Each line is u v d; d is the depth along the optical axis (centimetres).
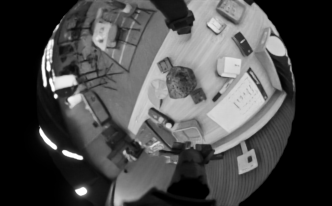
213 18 14.9
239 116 26.2
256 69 16.0
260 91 17.6
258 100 19.1
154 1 5.8
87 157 193.2
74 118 267.9
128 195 42.4
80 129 263.3
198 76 28.3
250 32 10.8
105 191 71.5
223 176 16.9
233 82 23.1
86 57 241.6
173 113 40.9
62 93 61.1
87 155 201.1
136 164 160.4
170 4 6.9
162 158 84.8
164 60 29.0
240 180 8.1
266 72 13.2
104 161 243.2
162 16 83.7
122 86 187.0
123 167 277.9
